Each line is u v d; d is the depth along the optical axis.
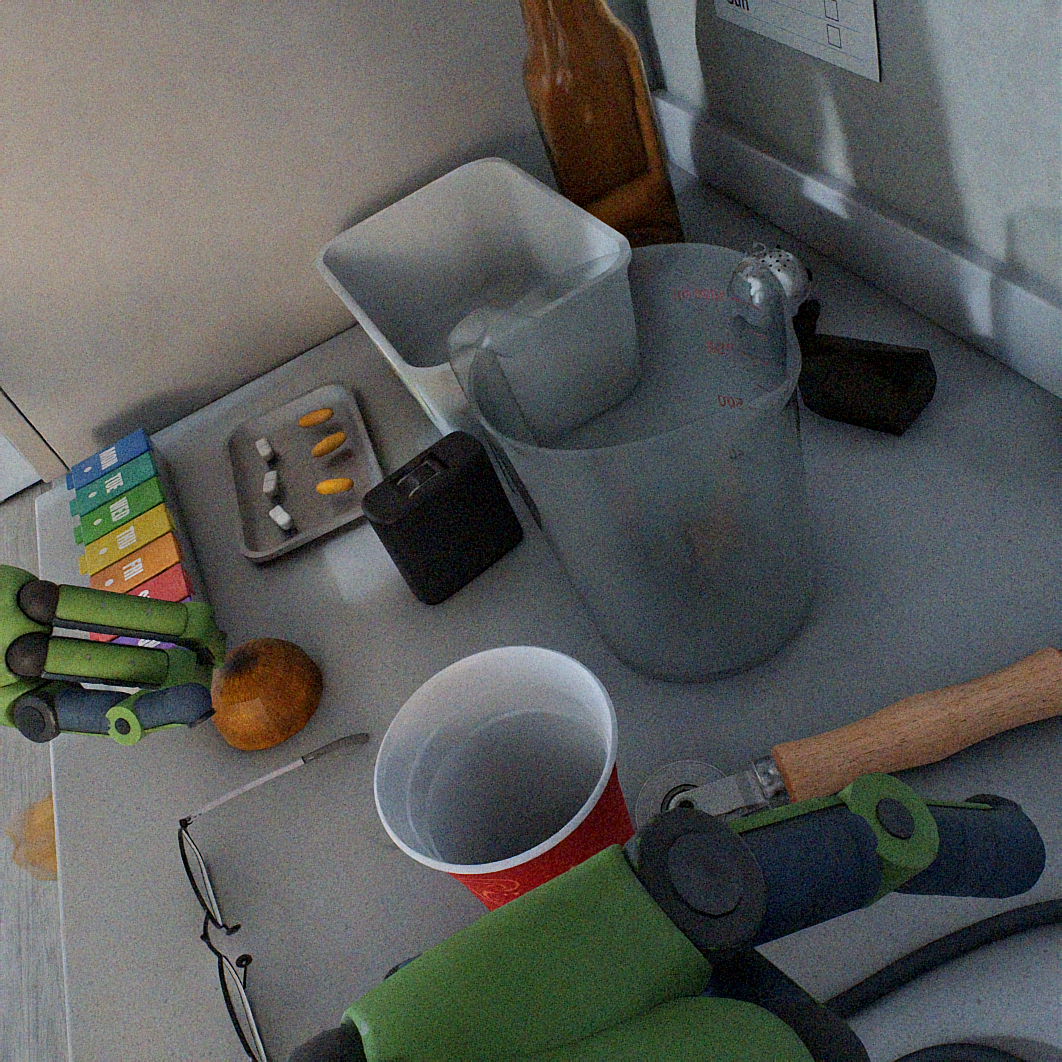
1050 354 0.483
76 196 0.643
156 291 0.694
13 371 0.686
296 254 0.717
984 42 0.434
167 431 0.741
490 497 0.517
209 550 0.628
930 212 0.529
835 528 0.484
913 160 0.520
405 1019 0.117
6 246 0.643
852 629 0.443
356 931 0.420
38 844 1.737
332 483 0.612
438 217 0.686
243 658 0.501
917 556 0.458
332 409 0.689
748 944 0.143
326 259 0.658
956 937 0.340
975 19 0.432
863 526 0.479
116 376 0.715
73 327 0.686
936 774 0.387
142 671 0.427
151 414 0.740
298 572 0.587
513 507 0.566
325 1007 0.401
